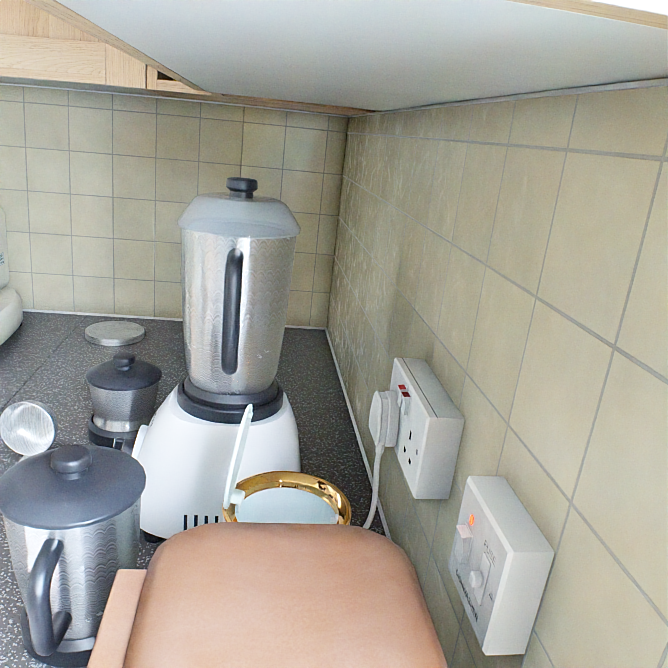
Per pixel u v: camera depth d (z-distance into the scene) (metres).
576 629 0.332
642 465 0.286
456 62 0.329
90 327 1.360
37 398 1.033
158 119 1.348
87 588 0.513
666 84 0.282
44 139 1.334
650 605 0.272
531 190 0.426
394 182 0.869
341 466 0.928
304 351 1.394
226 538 0.425
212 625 0.347
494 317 0.480
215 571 0.390
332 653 0.337
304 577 0.394
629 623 0.286
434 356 0.631
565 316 0.369
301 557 0.413
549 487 0.375
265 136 1.387
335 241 1.488
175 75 0.663
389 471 0.795
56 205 1.386
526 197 0.433
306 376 1.254
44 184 1.367
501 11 0.196
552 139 0.398
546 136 0.407
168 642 0.334
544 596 0.370
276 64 0.442
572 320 0.361
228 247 0.613
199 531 0.432
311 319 1.552
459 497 0.532
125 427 0.905
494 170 0.496
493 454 0.465
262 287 0.640
